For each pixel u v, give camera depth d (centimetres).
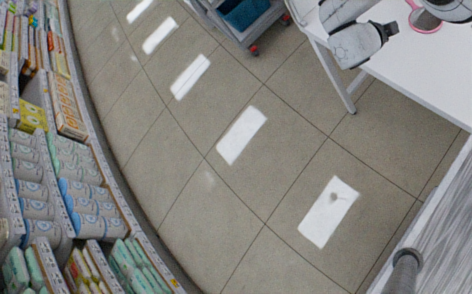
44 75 68.8
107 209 70.2
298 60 157.0
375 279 103.3
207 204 110.6
